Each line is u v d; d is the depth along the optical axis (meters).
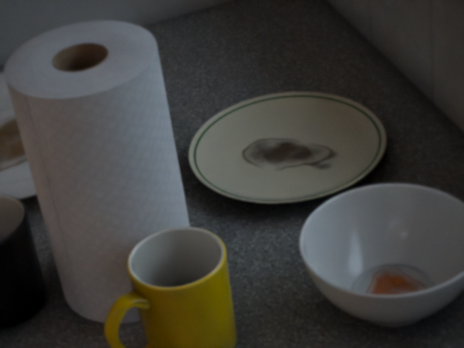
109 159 0.906
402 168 1.134
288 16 1.425
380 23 1.295
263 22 1.421
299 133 1.198
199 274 0.969
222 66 1.347
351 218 1.007
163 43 1.413
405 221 1.006
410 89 1.249
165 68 1.362
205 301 0.899
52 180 0.927
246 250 1.064
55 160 0.911
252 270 1.039
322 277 0.913
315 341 0.954
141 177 0.928
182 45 1.402
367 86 1.267
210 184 1.125
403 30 1.238
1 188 1.165
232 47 1.380
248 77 1.318
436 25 1.154
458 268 0.961
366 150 1.147
